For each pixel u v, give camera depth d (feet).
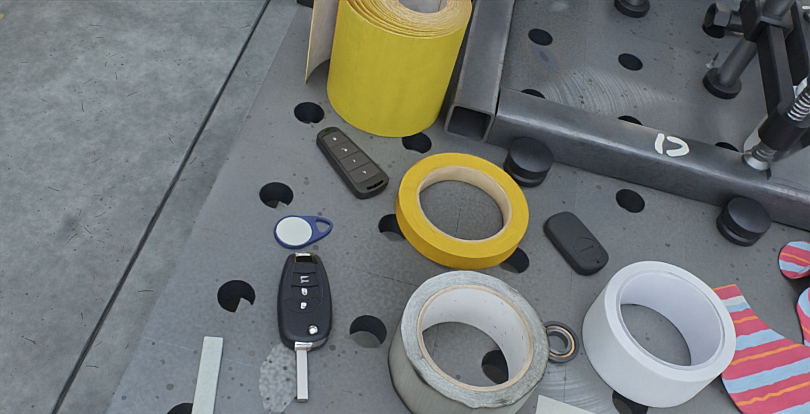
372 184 2.076
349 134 2.225
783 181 2.225
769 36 2.346
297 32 2.458
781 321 2.087
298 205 2.033
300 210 2.024
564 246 2.065
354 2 2.000
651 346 1.960
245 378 1.709
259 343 1.768
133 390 1.647
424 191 2.142
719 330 1.845
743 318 2.062
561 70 2.583
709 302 1.886
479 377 1.816
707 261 2.173
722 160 2.251
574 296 2.013
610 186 2.287
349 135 2.222
